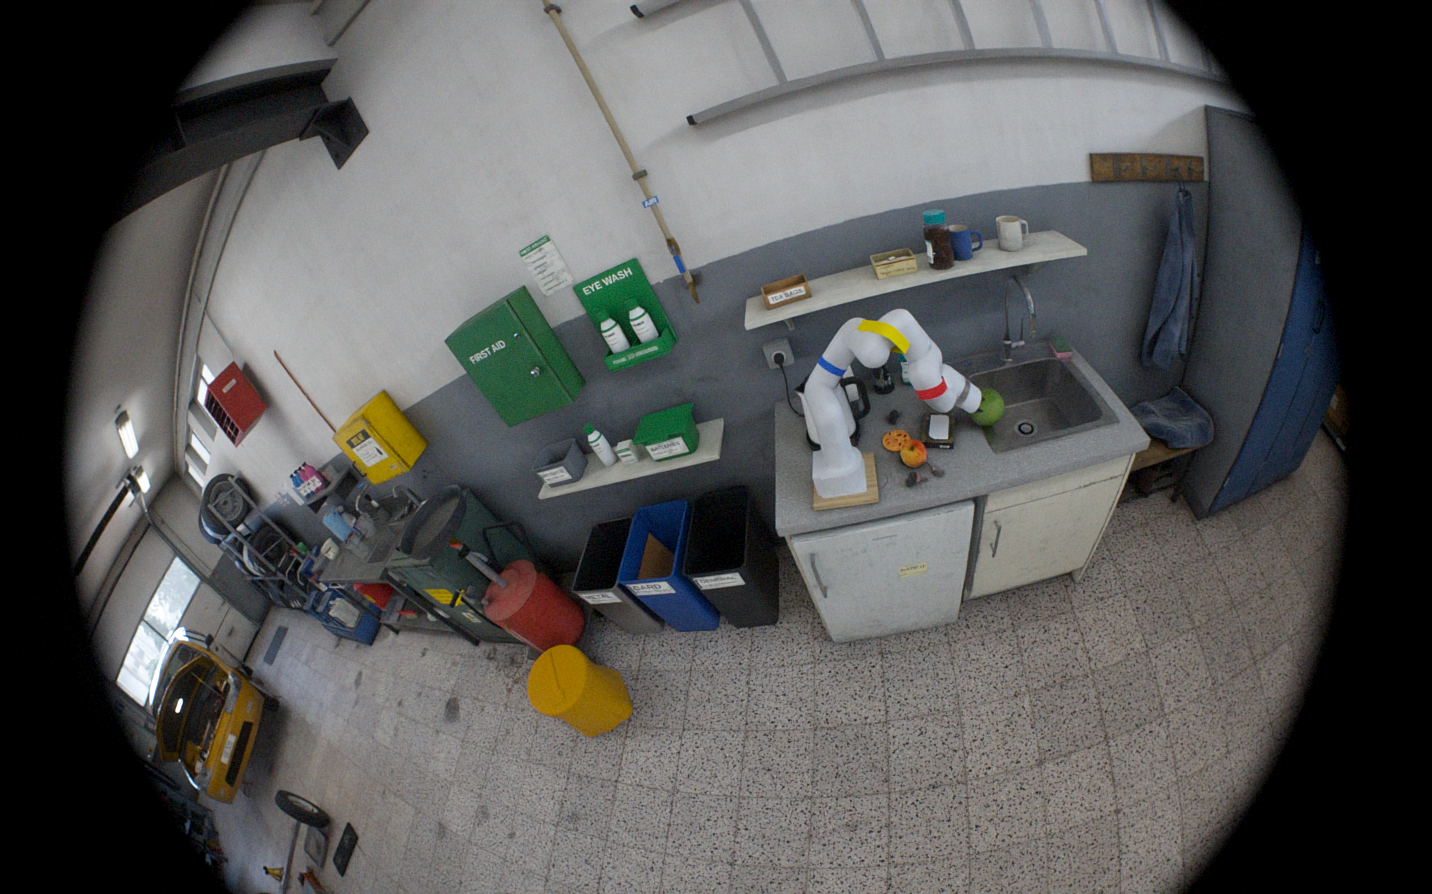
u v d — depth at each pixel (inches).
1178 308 33.36
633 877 47.66
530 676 68.61
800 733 59.29
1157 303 36.80
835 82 33.04
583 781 64.33
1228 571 35.13
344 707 99.99
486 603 74.48
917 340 34.58
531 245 49.96
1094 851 23.84
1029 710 45.04
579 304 56.03
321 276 52.51
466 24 27.79
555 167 42.61
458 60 31.27
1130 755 30.48
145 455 79.15
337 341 62.61
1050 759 38.01
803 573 55.71
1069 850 26.38
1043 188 35.23
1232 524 38.66
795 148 39.26
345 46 25.30
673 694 73.04
